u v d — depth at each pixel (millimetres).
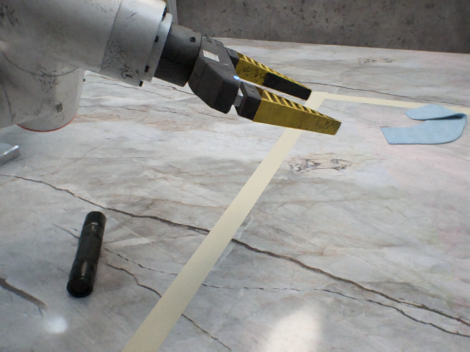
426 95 932
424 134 768
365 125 815
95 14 370
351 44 1272
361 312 442
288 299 460
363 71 1079
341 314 441
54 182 678
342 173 672
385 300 454
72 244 549
